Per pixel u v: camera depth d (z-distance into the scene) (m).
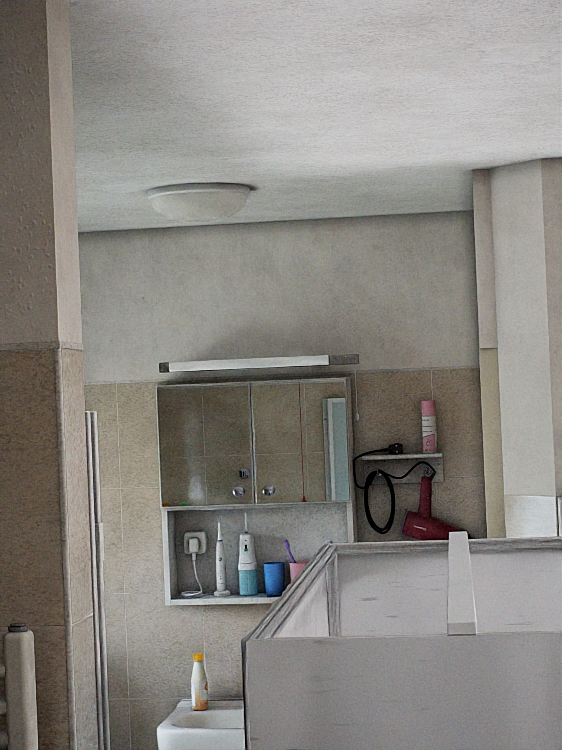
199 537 4.978
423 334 4.956
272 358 4.829
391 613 3.115
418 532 4.862
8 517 1.917
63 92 1.985
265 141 3.462
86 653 1.976
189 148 3.514
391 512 4.921
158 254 5.068
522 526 3.963
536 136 3.544
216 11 2.290
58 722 1.906
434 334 4.952
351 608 3.125
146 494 5.062
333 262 4.995
